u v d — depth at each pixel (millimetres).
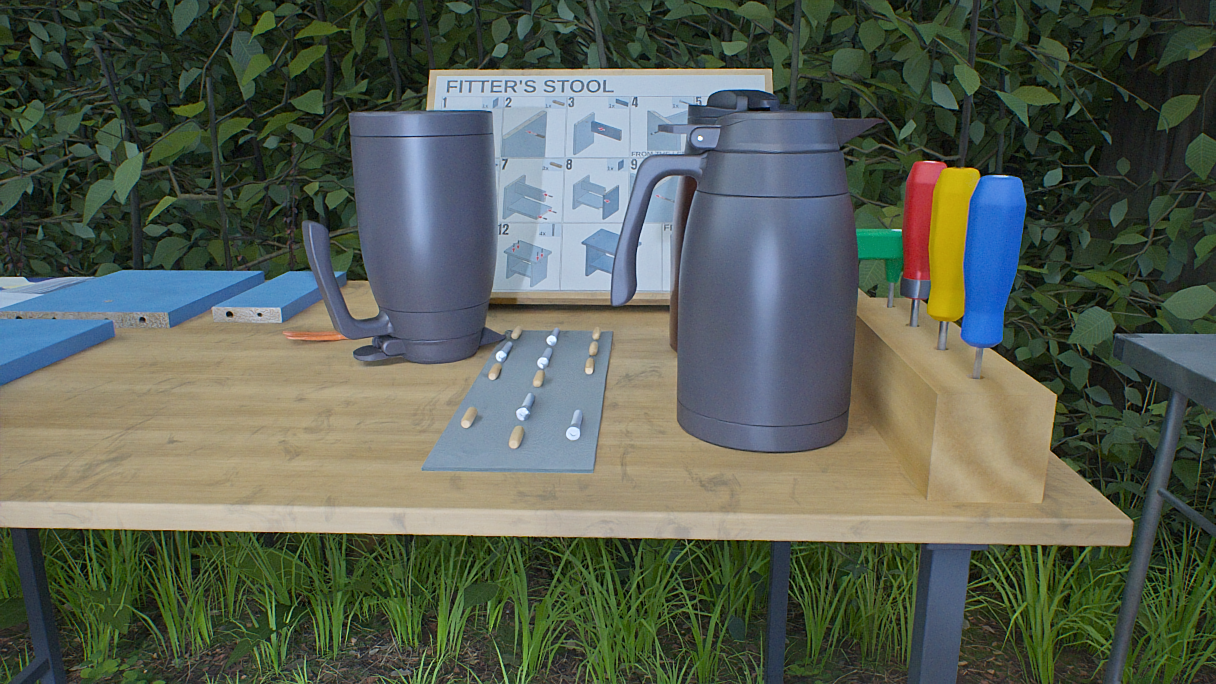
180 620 1631
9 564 1834
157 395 745
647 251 1050
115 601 1672
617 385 770
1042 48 1502
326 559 1744
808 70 1690
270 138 1857
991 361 592
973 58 1471
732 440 622
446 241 781
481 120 783
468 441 633
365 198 783
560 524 533
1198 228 1687
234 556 1681
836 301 600
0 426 673
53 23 1964
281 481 574
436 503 541
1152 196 1843
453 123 760
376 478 578
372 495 553
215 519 541
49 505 543
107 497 550
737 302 595
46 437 651
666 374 801
